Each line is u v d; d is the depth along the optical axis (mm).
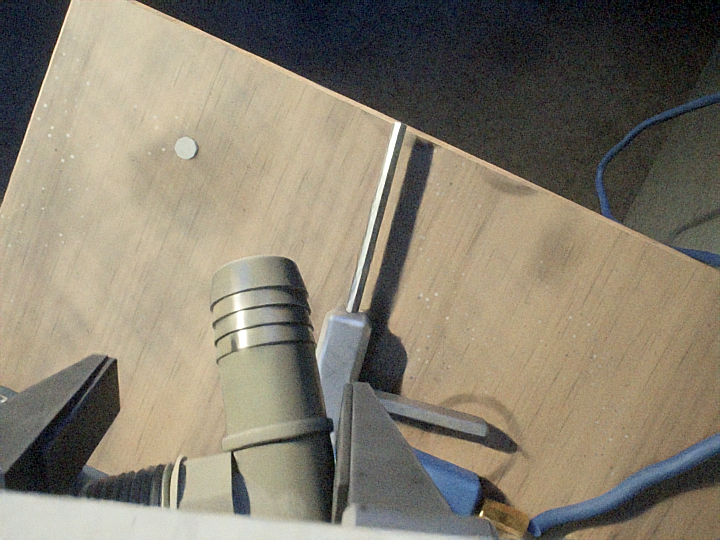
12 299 337
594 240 314
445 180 313
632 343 321
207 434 344
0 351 342
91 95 316
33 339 340
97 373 107
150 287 331
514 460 336
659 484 333
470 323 325
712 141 963
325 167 315
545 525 328
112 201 325
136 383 341
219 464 102
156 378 340
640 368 323
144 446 347
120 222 326
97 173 323
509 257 318
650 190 1110
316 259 324
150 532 54
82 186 324
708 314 317
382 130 311
